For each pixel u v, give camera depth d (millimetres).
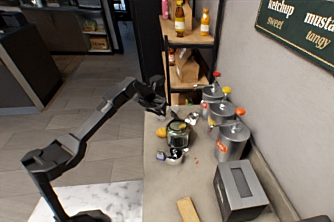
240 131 766
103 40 3838
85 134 472
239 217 622
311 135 524
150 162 838
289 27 551
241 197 593
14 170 1710
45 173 415
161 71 2549
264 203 572
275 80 664
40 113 2357
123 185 842
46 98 2507
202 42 1195
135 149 2036
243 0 840
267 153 762
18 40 2092
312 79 503
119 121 2374
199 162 863
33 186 1608
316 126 504
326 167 485
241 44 901
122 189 826
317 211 529
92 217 717
